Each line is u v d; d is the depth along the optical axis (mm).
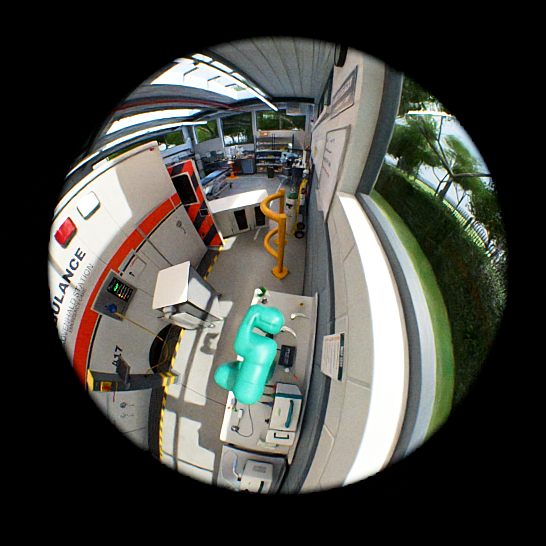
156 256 1232
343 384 269
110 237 588
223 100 1839
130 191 676
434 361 115
